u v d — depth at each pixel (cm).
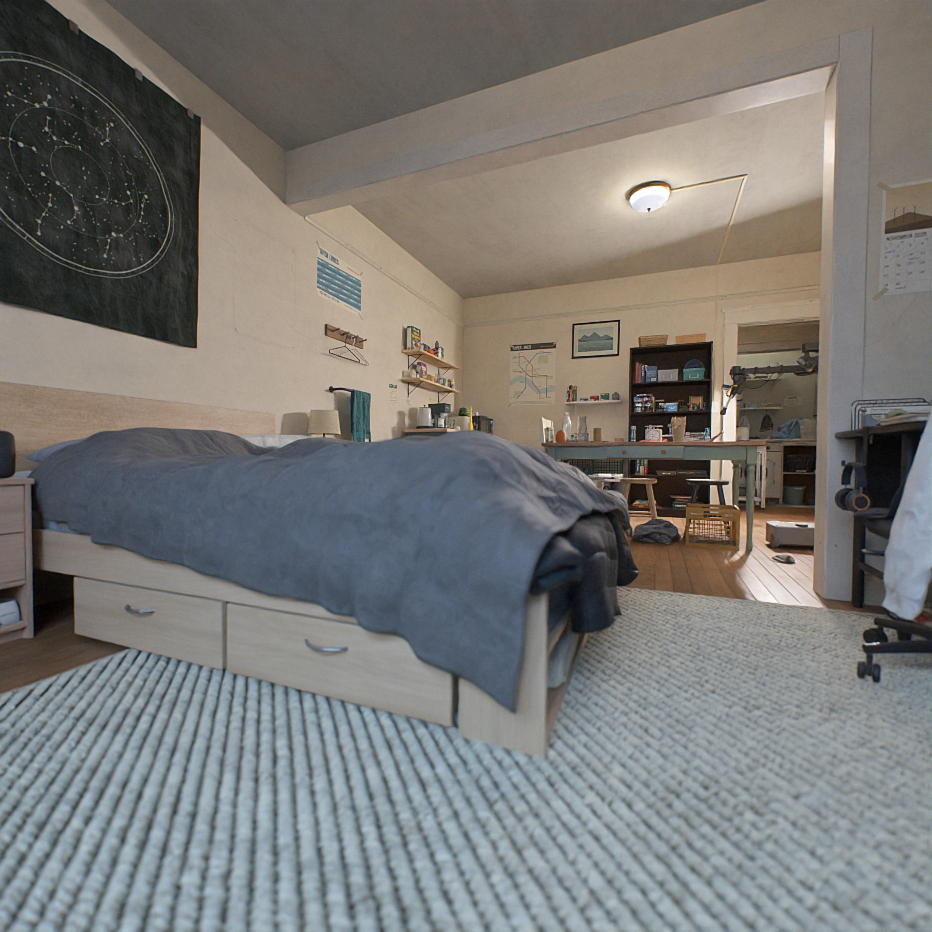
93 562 151.0
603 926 61.0
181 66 246.8
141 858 71.8
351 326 387.3
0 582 148.7
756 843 75.2
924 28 189.9
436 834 75.3
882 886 67.5
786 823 78.1
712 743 101.2
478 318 600.8
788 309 471.0
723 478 496.4
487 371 597.6
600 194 365.8
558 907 64.2
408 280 474.4
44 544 161.3
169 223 238.3
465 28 225.0
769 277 478.5
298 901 64.7
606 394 529.1
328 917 62.8
